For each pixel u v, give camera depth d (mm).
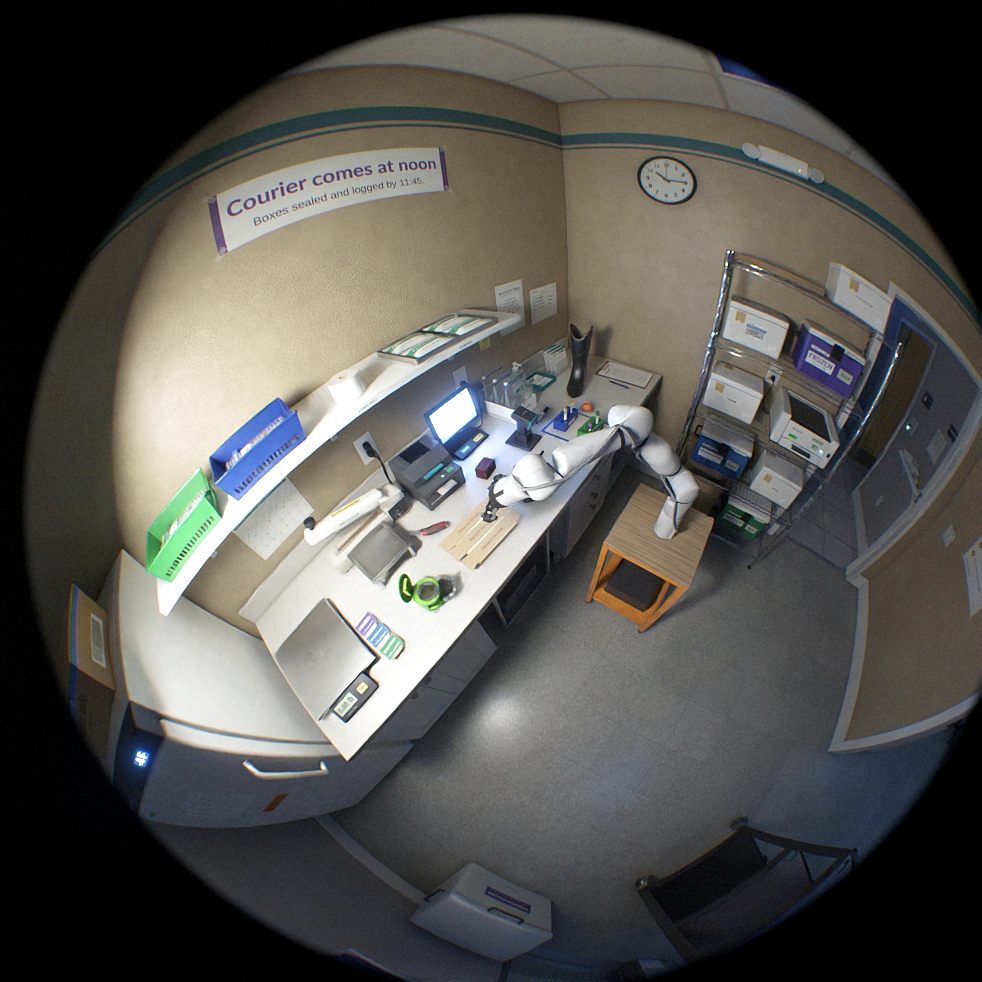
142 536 416
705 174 657
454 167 659
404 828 953
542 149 820
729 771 1009
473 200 832
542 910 490
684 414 1846
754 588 1704
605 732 1315
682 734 1232
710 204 789
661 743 1224
